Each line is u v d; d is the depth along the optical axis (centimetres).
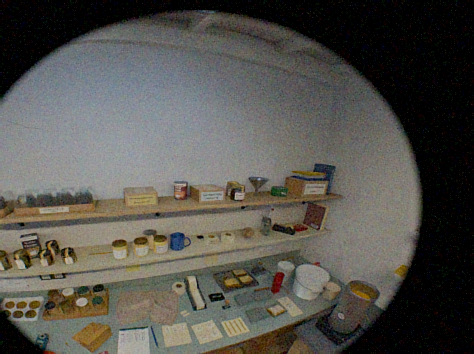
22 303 100.9
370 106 103.0
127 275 126.6
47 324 91.3
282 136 124.5
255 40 95.9
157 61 87.0
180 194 105.0
